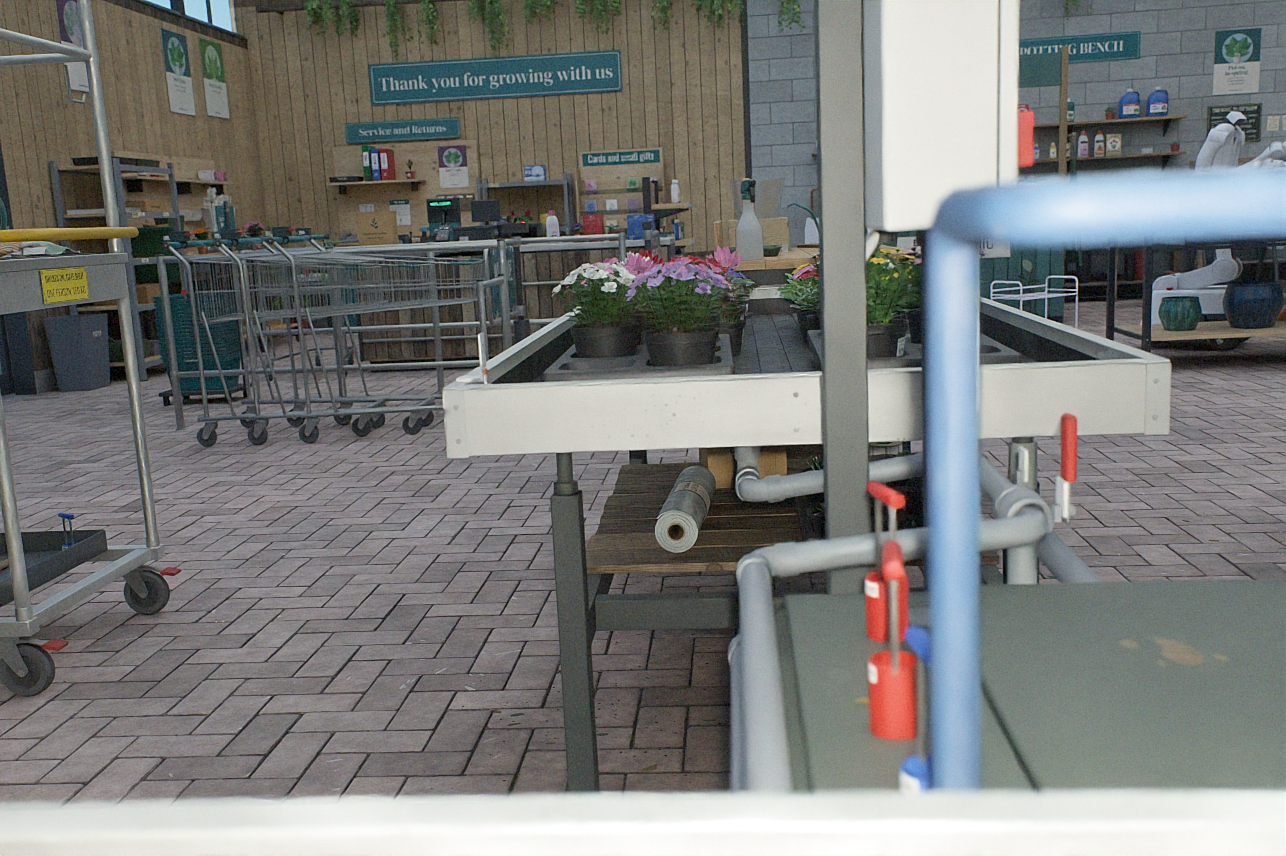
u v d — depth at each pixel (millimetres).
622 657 2896
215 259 6234
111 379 9383
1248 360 7324
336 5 12328
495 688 2744
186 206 11046
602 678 2771
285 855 485
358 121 12690
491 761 2374
